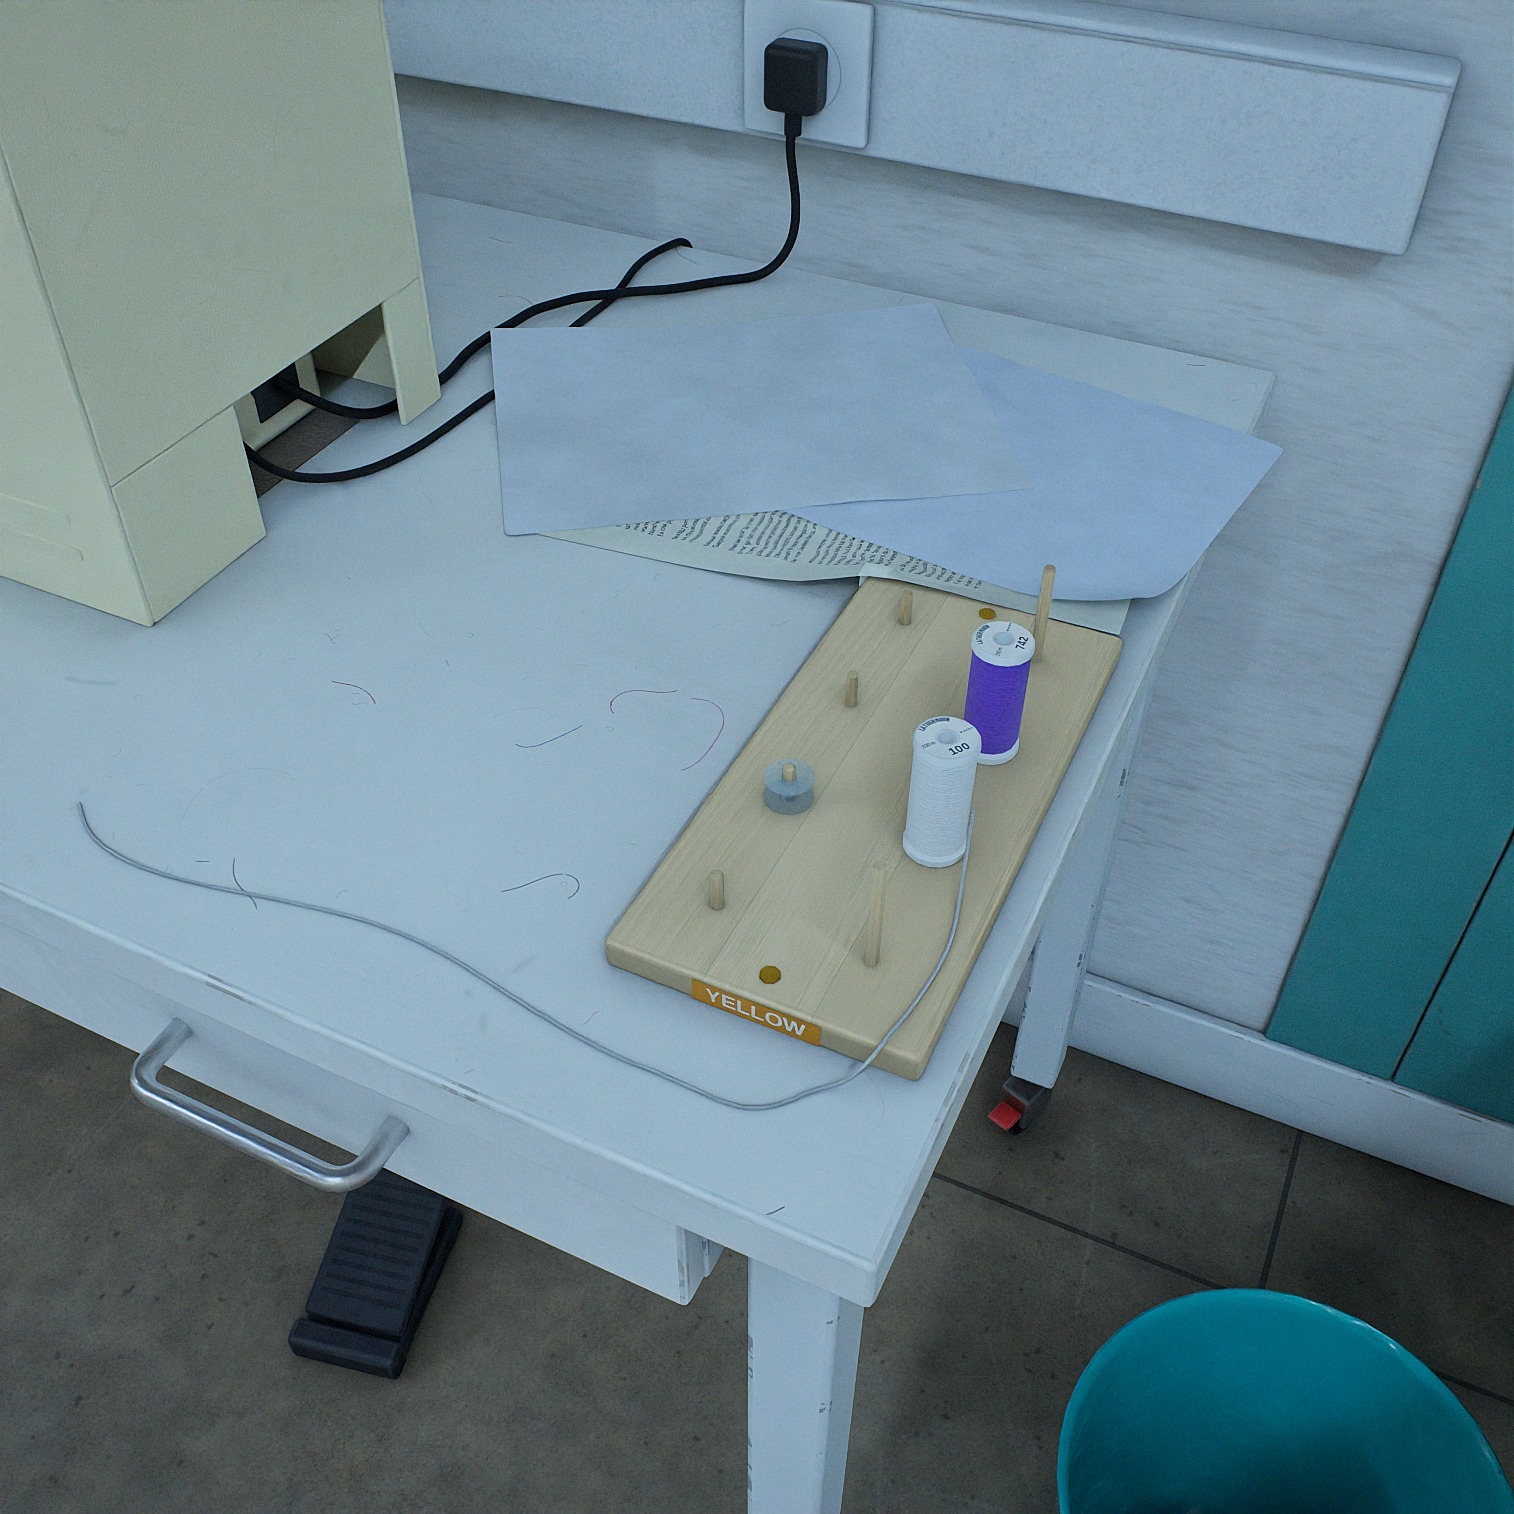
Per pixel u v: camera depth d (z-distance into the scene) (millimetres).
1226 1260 1267
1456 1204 1307
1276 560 1032
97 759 632
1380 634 1032
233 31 634
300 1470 1132
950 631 678
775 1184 485
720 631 700
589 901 575
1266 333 937
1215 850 1218
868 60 891
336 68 698
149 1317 1221
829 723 631
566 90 999
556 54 986
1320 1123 1344
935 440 824
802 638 696
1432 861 1120
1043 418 844
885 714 636
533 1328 1219
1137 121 852
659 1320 1225
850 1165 490
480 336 901
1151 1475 1063
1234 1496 1065
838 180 999
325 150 709
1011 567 736
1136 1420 998
